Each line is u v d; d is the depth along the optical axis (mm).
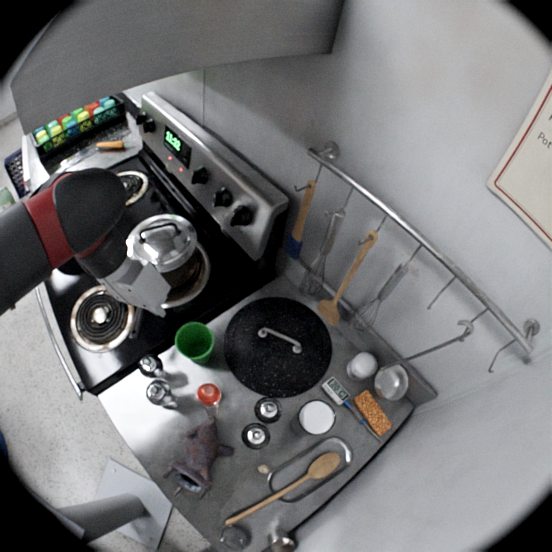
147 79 254
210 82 681
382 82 375
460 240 418
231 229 768
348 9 329
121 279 441
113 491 1023
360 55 371
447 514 235
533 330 361
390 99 383
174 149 830
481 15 208
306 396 679
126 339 679
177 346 597
